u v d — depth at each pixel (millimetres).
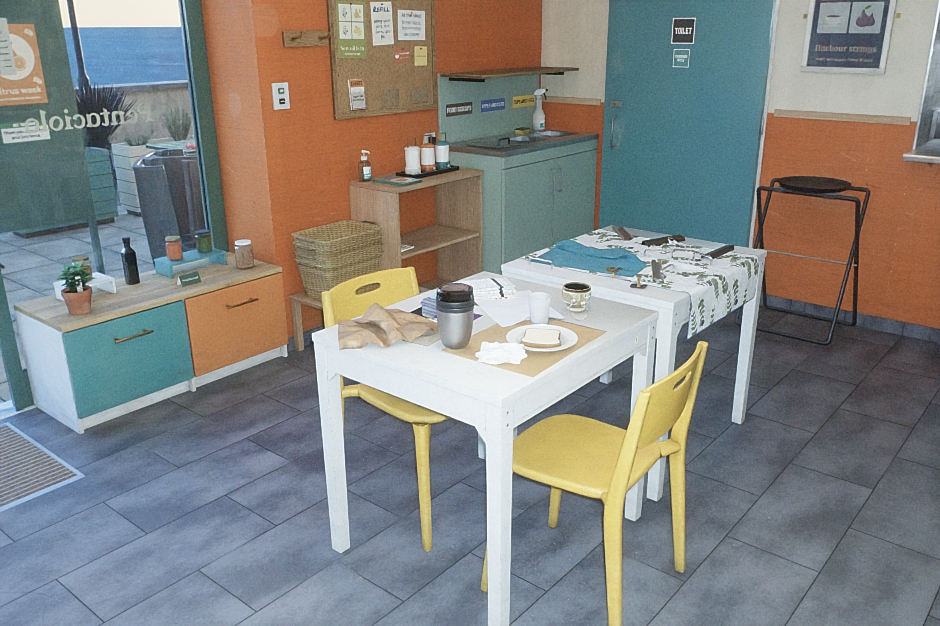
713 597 2362
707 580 2435
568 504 2824
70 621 2285
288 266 4048
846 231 4373
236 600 2364
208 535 2667
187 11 3763
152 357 3493
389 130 4389
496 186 4518
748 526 2694
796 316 4613
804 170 4429
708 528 2685
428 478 2523
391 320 2371
